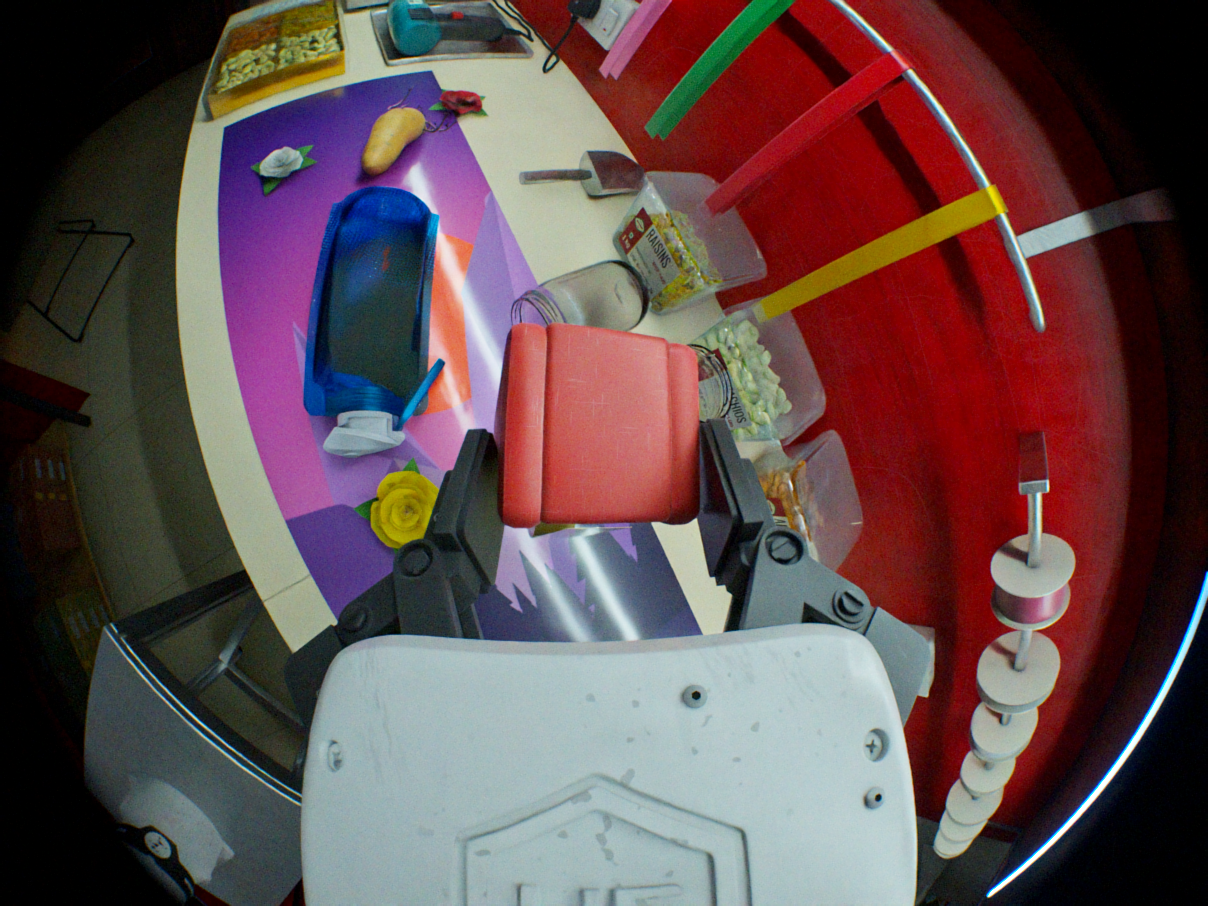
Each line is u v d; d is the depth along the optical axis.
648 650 0.051
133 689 0.139
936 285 0.246
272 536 0.240
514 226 0.370
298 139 0.257
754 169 0.286
